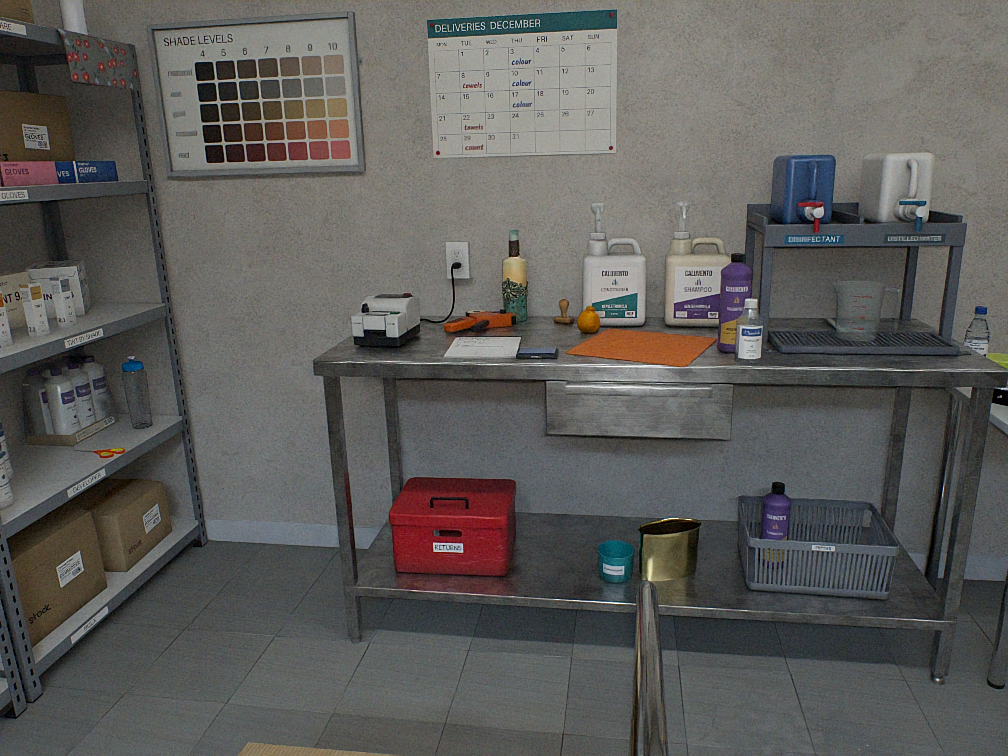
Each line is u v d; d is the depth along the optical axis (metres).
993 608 2.359
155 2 2.415
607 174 2.353
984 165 2.186
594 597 2.131
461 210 2.451
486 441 2.660
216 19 2.401
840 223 2.128
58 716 1.997
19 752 1.873
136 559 2.575
